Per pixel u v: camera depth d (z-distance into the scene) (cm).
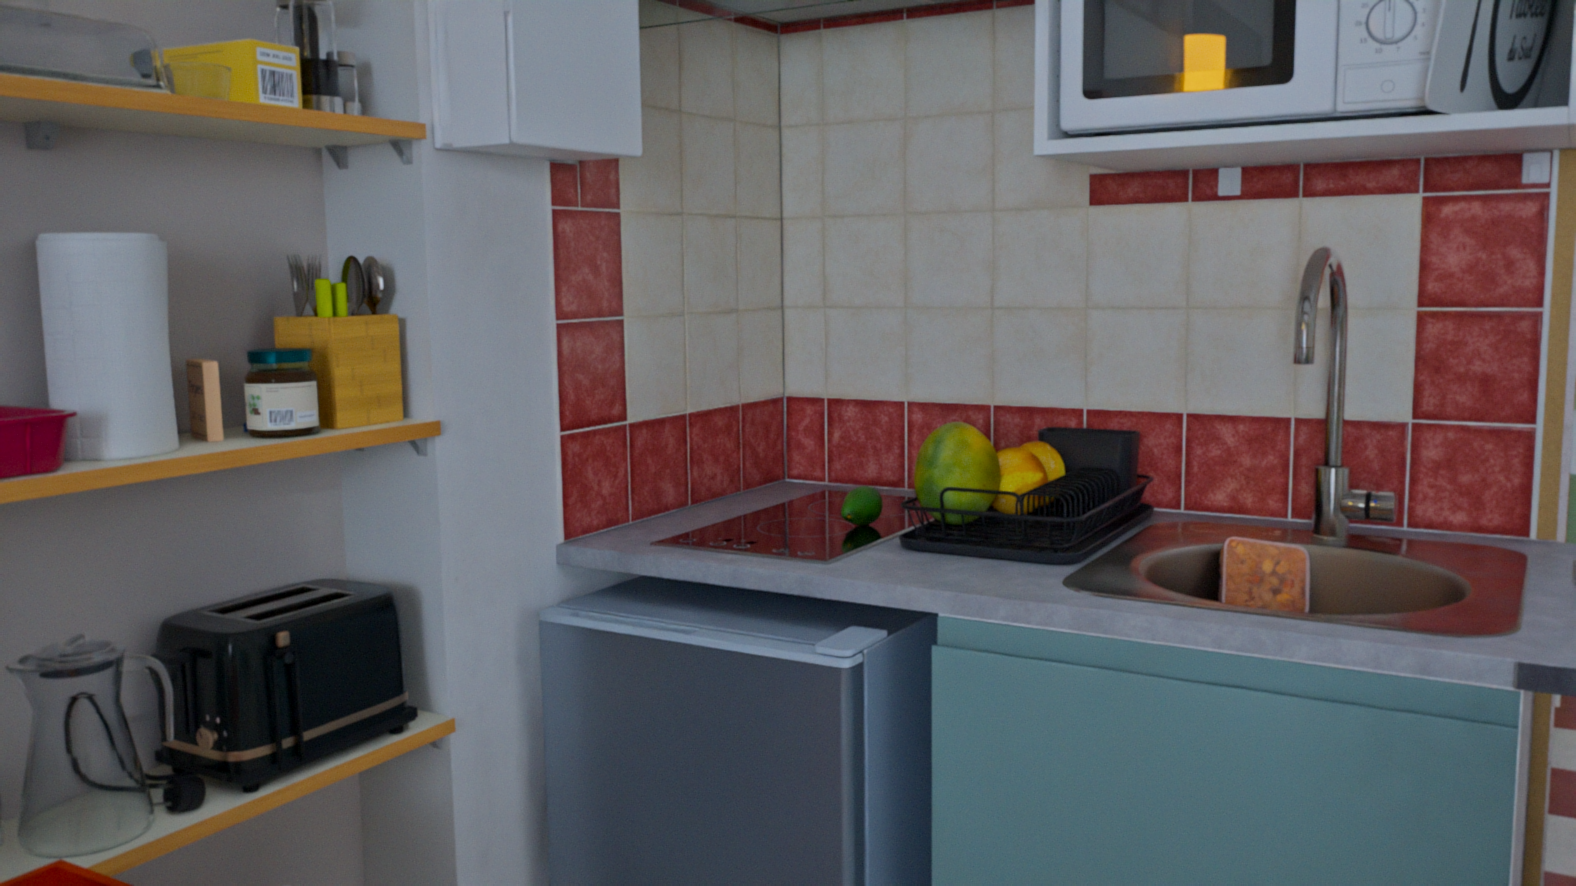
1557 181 177.3
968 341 223.0
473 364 174.9
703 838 170.9
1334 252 172.7
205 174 159.5
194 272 159.0
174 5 154.9
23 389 142.2
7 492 122.3
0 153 138.8
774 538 190.9
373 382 164.3
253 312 166.4
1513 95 163.0
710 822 170.0
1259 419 200.4
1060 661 153.1
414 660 176.6
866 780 162.7
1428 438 188.9
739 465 230.9
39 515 144.4
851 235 231.8
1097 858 151.9
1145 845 148.8
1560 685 127.6
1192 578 183.1
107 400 135.0
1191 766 145.0
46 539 145.2
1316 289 166.1
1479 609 147.4
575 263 190.3
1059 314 214.4
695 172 214.7
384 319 165.2
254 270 166.2
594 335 194.9
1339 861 138.2
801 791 162.2
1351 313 192.1
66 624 147.7
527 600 186.5
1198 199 201.2
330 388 159.8
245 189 164.4
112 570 152.0
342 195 173.0
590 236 192.9
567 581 193.8
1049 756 153.4
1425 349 187.7
